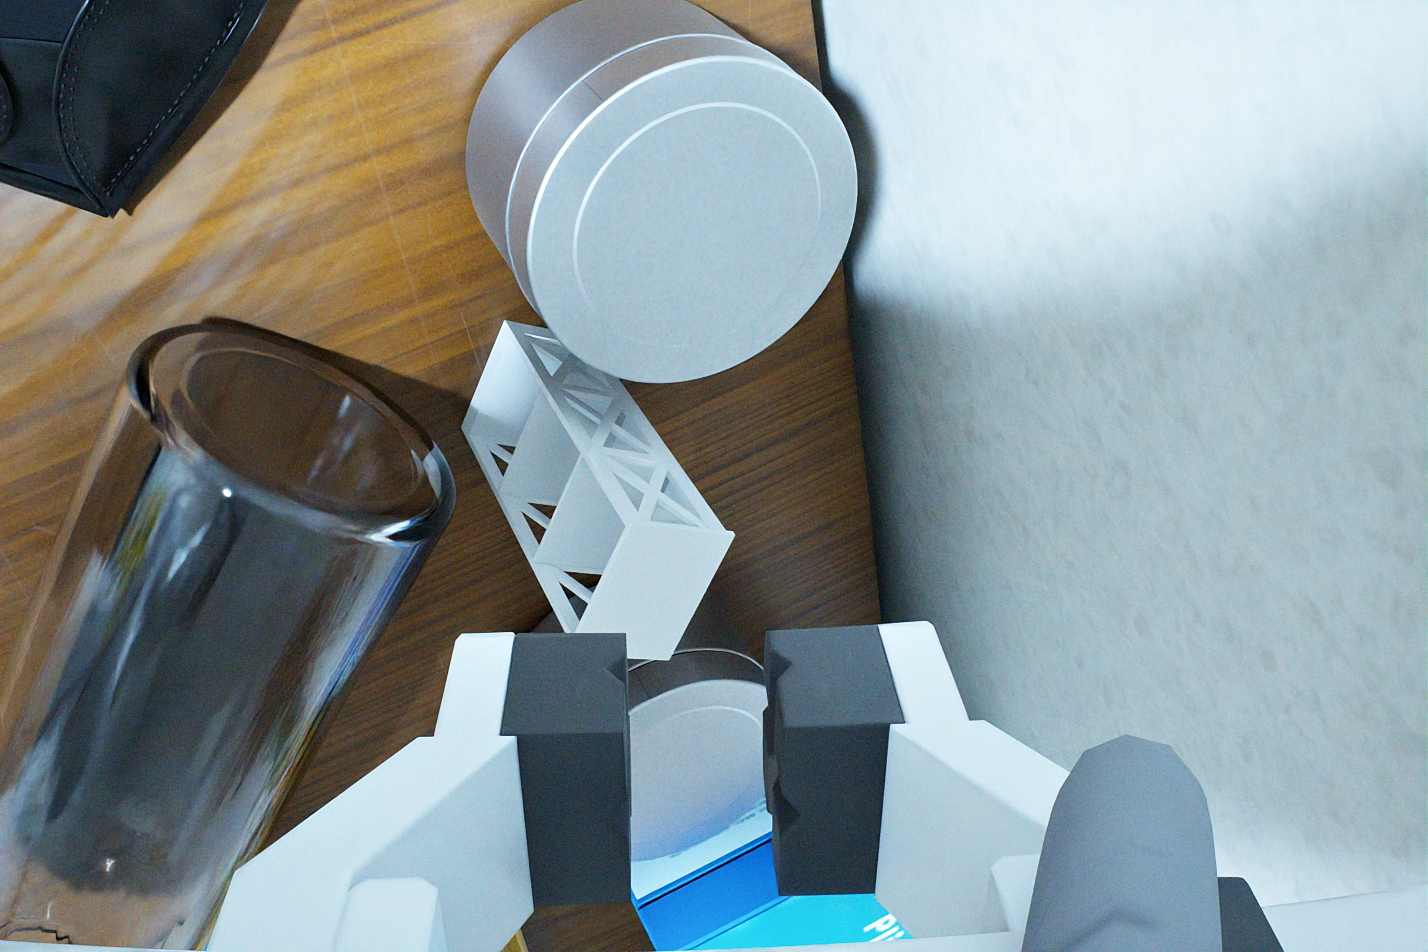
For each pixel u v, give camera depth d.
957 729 0.098
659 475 0.301
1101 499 0.320
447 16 0.284
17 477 0.298
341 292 0.312
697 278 0.290
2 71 0.235
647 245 0.279
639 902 0.428
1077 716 0.386
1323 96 0.194
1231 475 0.263
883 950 0.066
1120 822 0.057
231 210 0.287
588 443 0.298
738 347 0.307
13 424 0.290
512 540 0.382
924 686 0.103
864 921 0.456
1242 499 0.262
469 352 0.339
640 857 0.409
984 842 0.091
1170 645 0.315
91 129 0.249
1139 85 0.238
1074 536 0.342
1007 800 0.089
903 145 0.342
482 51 0.293
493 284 0.330
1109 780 0.063
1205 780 0.324
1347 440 0.223
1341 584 0.241
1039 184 0.287
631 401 0.329
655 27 0.275
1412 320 0.196
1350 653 0.246
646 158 0.266
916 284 0.371
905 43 0.317
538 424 0.320
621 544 0.274
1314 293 0.216
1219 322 0.246
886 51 0.328
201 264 0.291
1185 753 0.329
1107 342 0.288
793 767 0.100
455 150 0.305
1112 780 0.063
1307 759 0.275
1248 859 0.317
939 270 0.353
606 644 0.109
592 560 0.315
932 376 0.387
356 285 0.313
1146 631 0.324
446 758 0.093
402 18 0.280
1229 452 0.260
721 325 0.300
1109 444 0.305
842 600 0.467
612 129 0.259
